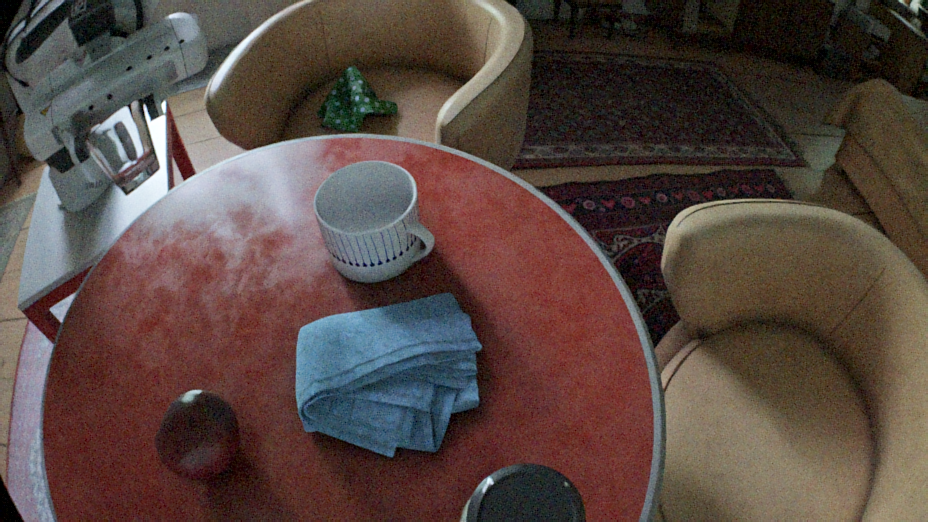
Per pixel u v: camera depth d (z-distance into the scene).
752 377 0.691
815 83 2.381
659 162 1.683
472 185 0.585
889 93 1.331
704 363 0.716
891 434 0.540
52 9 0.268
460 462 0.380
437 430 0.392
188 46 0.314
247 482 0.353
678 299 0.704
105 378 0.397
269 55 0.977
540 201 0.571
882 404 0.590
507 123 0.881
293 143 0.638
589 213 1.503
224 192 0.577
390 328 0.422
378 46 1.204
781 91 2.206
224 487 0.347
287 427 0.391
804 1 1.993
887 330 0.587
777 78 2.317
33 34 0.258
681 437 0.635
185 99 1.993
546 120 1.810
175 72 0.331
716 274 0.646
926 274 1.250
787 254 0.635
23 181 1.679
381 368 0.399
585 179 1.612
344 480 0.365
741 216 0.603
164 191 0.651
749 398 0.667
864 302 0.624
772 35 2.212
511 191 0.580
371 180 0.514
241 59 0.882
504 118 0.853
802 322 0.747
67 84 0.271
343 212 0.527
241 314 0.462
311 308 0.471
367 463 0.376
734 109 1.986
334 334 0.414
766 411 0.653
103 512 0.301
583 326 0.466
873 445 0.582
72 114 0.264
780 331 0.749
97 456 0.338
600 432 0.398
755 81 2.233
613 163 1.664
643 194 1.567
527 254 0.521
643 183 1.604
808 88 2.306
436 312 0.452
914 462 0.437
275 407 0.402
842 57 2.356
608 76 2.067
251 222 0.543
